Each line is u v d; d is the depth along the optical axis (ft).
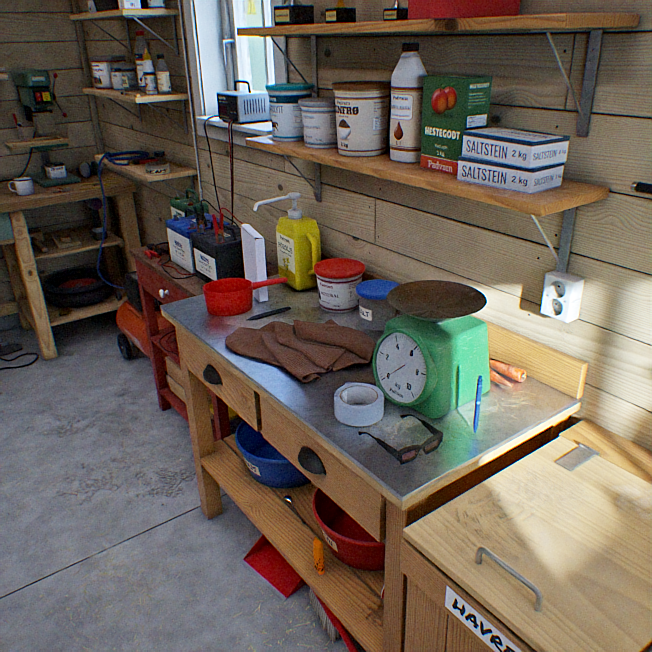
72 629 6.183
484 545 3.570
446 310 4.498
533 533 3.647
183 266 7.937
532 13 4.177
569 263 4.473
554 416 4.527
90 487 8.133
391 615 4.449
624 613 3.137
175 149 9.611
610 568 3.399
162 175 8.821
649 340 4.137
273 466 6.415
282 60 6.562
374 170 4.828
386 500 4.077
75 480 8.269
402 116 4.832
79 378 10.751
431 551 3.538
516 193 3.963
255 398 5.283
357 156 5.248
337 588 5.424
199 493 7.530
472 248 5.191
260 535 7.287
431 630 3.876
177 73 8.825
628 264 4.111
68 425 9.450
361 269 6.092
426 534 3.658
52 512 7.719
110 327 12.618
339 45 5.851
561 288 4.499
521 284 4.877
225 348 5.544
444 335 4.392
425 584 3.690
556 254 4.406
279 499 6.478
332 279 6.002
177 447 8.883
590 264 4.339
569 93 4.119
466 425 4.380
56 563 6.966
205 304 6.462
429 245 5.601
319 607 6.235
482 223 5.029
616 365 4.390
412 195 5.603
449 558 3.488
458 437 4.257
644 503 3.855
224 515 7.604
